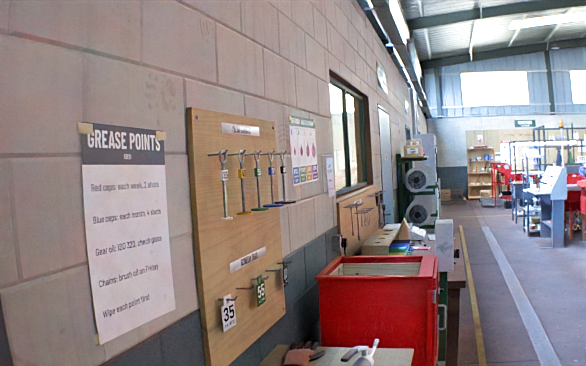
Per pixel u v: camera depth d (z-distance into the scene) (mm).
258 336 1634
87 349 857
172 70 1204
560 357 3346
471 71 17006
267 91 1862
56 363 770
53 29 790
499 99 16785
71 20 836
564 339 3688
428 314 1913
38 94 764
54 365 764
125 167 1010
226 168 1454
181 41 1247
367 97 4301
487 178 16990
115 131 978
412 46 11799
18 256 715
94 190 909
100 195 927
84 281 870
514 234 9247
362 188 3836
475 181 17125
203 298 1289
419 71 15977
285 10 2105
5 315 672
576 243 7694
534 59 16271
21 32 713
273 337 1825
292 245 2085
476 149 17038
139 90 1067
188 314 1249
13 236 709
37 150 764
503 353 3633
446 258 2408
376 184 4496
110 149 961
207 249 1320
